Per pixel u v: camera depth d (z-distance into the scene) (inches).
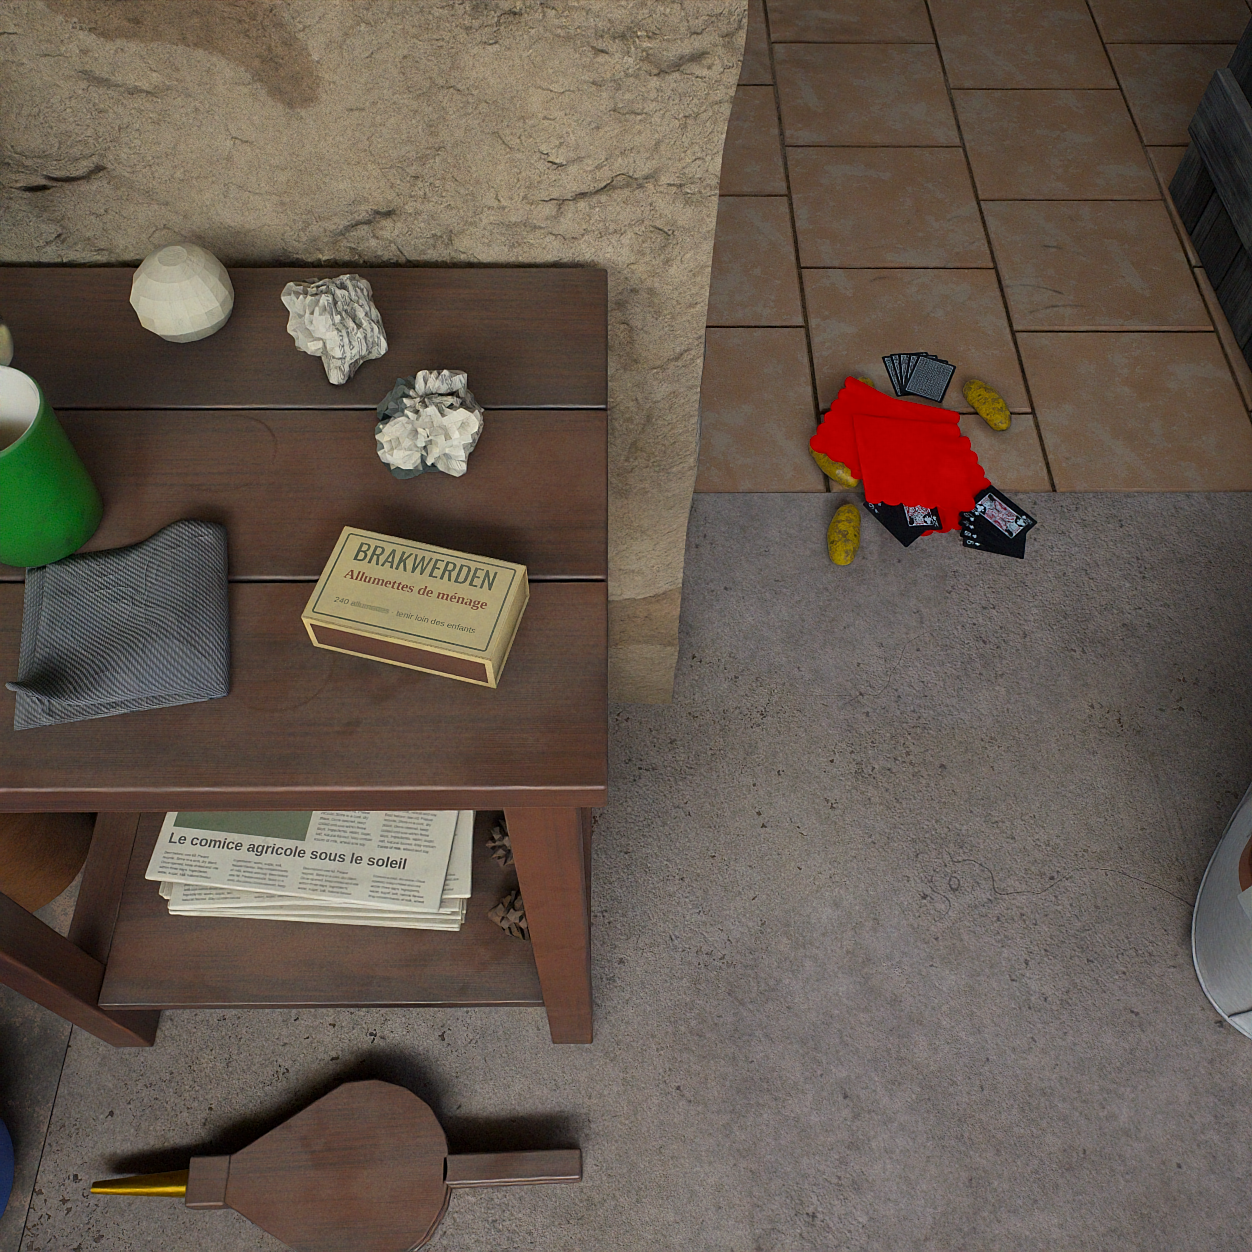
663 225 33.15
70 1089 48.47
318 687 25.62
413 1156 45.74
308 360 30.91
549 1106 48.30
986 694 58.95
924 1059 49.45
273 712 25.28
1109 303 74.30
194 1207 44.87
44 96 29.34
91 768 24.52
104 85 29.25
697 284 35.05
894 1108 48.39
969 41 89.74
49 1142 47.38
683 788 56.03
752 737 57.52
